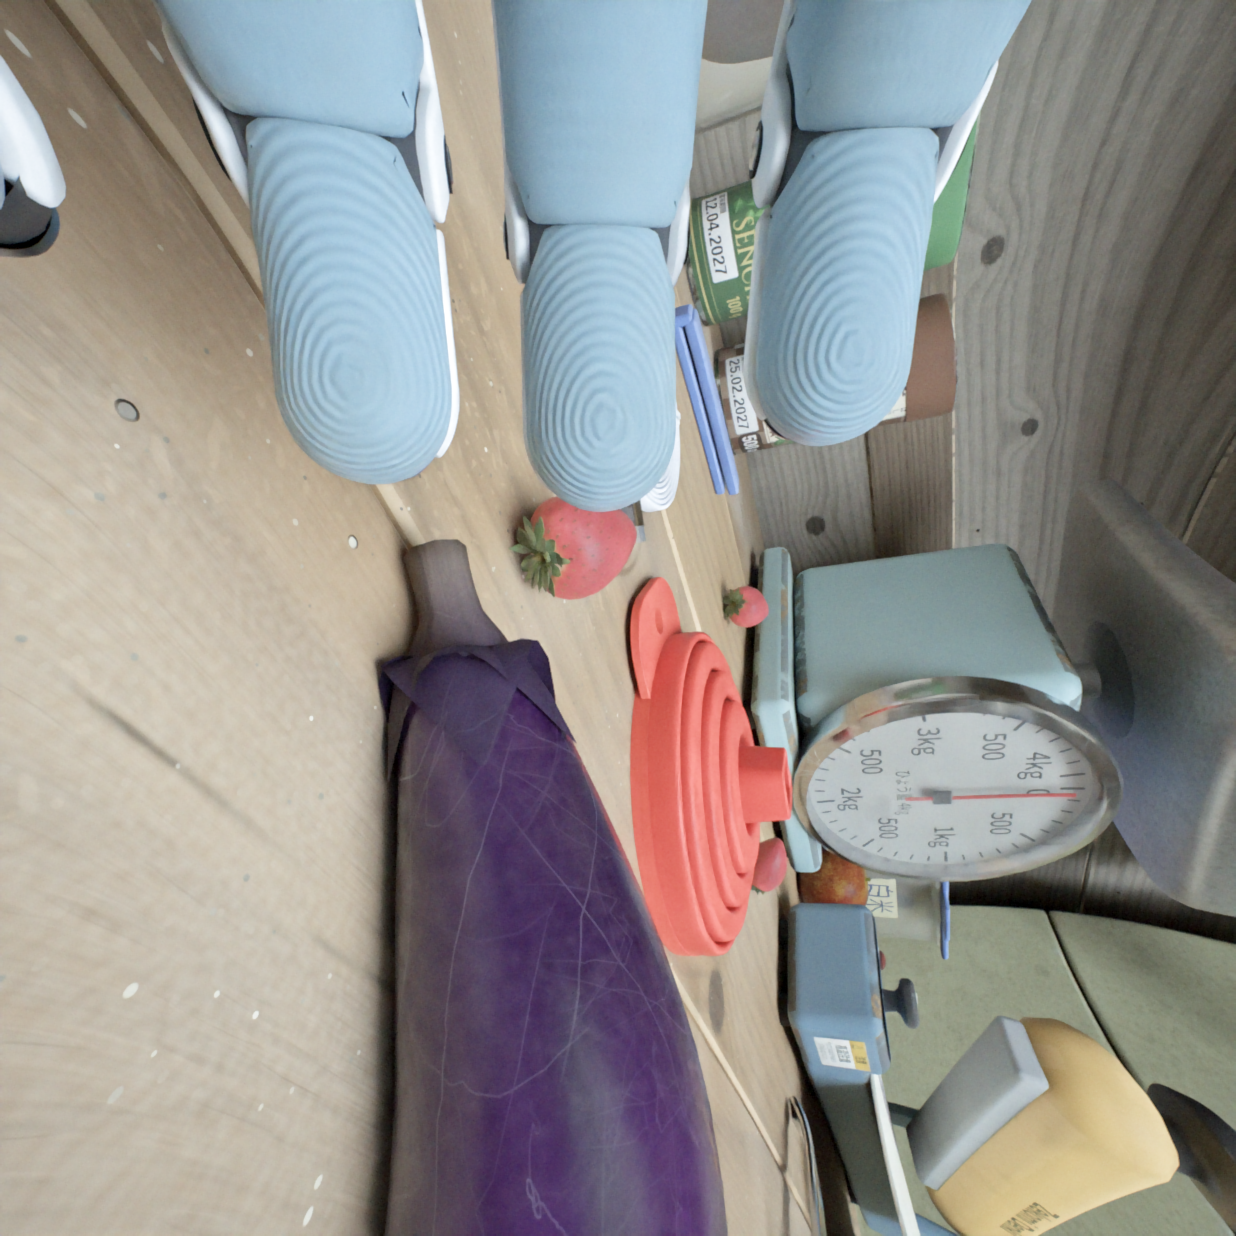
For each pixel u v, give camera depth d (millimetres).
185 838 69
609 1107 78
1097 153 430
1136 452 529
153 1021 66
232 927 73
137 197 75
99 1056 63
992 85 416
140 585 68
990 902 1004
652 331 55
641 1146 79
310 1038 82
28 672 59
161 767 68
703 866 202
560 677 164
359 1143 88
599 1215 75
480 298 147
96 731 63
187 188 84
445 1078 78
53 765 60
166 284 75
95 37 79
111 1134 64
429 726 92
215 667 75
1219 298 468
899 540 618
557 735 99
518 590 148
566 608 172
